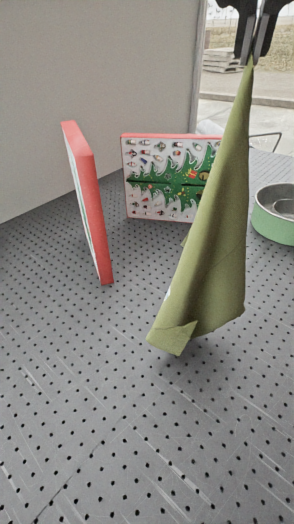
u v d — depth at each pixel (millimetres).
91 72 941
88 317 616
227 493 375
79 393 488
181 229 861
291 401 461
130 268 733
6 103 788
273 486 379
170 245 801
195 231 327
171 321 429
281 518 359
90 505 373
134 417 454
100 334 580
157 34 1077
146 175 809
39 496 382
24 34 747
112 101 1058
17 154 876
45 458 416
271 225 768
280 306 614
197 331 511
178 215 878
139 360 531
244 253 377
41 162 950
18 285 704
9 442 435
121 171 1228
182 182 798
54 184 1028
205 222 312
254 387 482
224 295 416
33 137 890
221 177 283
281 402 461
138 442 426
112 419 453
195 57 1294
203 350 540
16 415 473
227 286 403
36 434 441
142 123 1231
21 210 974
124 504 372
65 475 399
